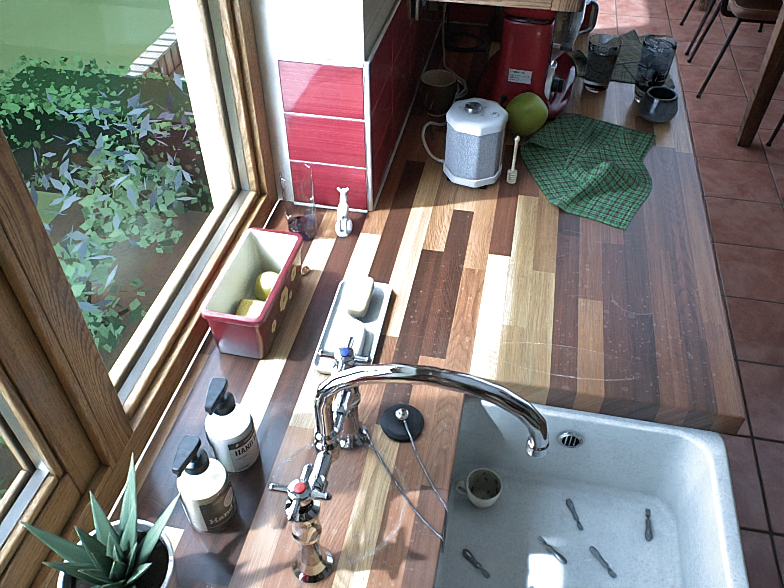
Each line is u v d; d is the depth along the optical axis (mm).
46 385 791
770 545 1872
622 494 1218
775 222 2876
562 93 1713
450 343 1166
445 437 1032
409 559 898
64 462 847
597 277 1284
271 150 1375
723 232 2828
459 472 1252
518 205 1441
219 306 1130
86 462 895
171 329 1097
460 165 1451
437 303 1234
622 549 1157
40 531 754
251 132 1292
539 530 1181
